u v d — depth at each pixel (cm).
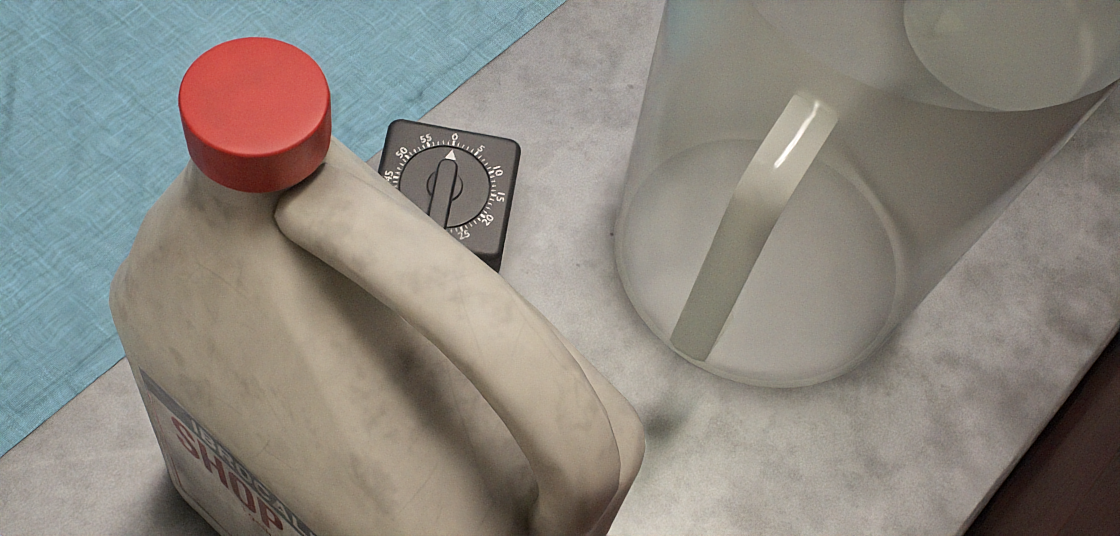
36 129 70.8
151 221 43.8
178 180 42.9
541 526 42.0
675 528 64.7
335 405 41.3
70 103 71.9
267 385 42.5
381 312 41.9
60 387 64.3
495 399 37.6
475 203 68.5
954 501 67.1
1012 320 72.6
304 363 41.4
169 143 71.4
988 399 70.1
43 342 65.3
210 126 38.0
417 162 69.0
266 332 41.8
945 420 69.2
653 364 68.8
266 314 41.5
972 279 73.6
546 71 76.8
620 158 74.6
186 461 53.9
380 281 38.0
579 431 38.2
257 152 37.8
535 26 78.3
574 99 76.1
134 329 46.0
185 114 38.1
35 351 65.0
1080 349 72.3
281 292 41.1
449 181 67.7
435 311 37.3
